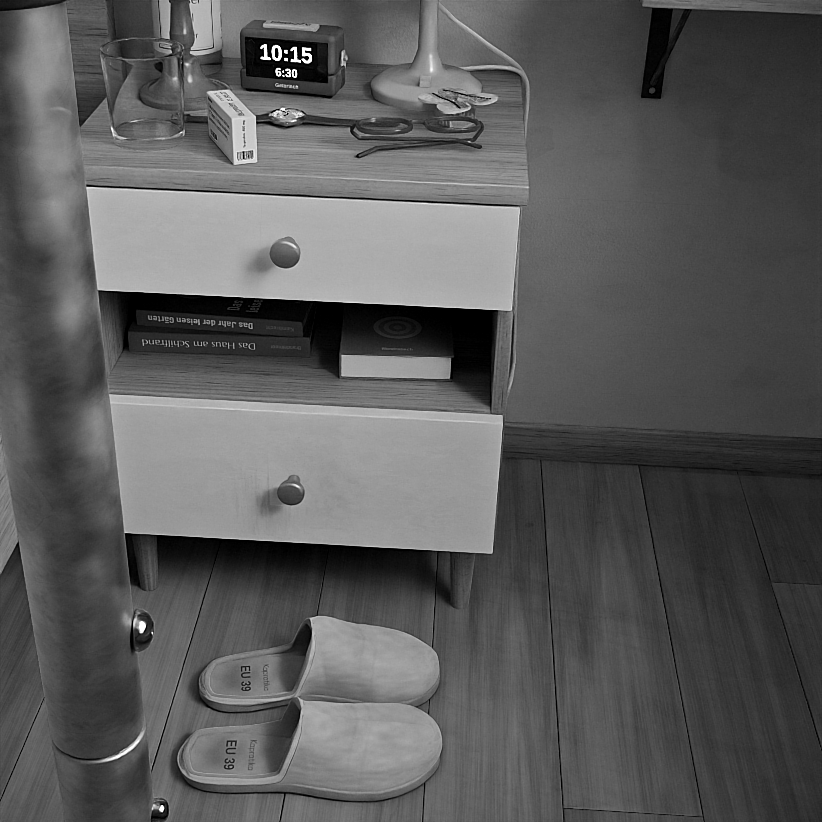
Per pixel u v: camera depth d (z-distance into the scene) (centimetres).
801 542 164.4
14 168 31.6
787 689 140.7
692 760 131.3
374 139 123.7
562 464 178.7
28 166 31.7
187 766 125.8
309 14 149.7
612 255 163.6
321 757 123.1
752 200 158.6
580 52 150.2
